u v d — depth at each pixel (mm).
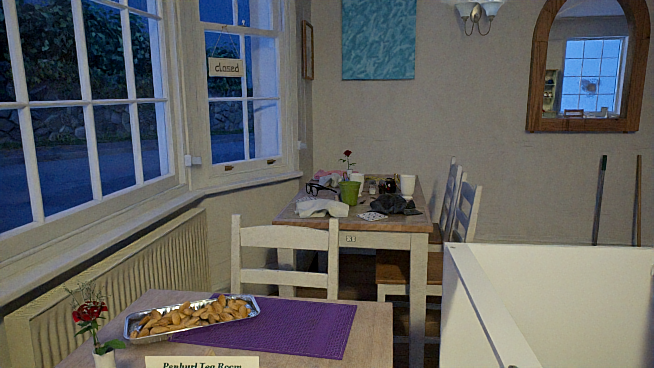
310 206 2118
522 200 3421
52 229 1483
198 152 2433
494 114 3328
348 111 3473
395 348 2317
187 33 2297
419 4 3253
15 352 1215
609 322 1021
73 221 1580
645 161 3246
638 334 1020
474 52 3264
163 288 1903
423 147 3447
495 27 3213
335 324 1084
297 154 3003
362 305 1185
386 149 3489
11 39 1337
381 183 2450
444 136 3409
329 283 1467
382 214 2060
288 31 2812
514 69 3249
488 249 1017
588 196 3348
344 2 3279
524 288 1026
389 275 2109
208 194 2531
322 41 3399
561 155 3319
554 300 1024
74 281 1437
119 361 945
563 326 1034
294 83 2898
